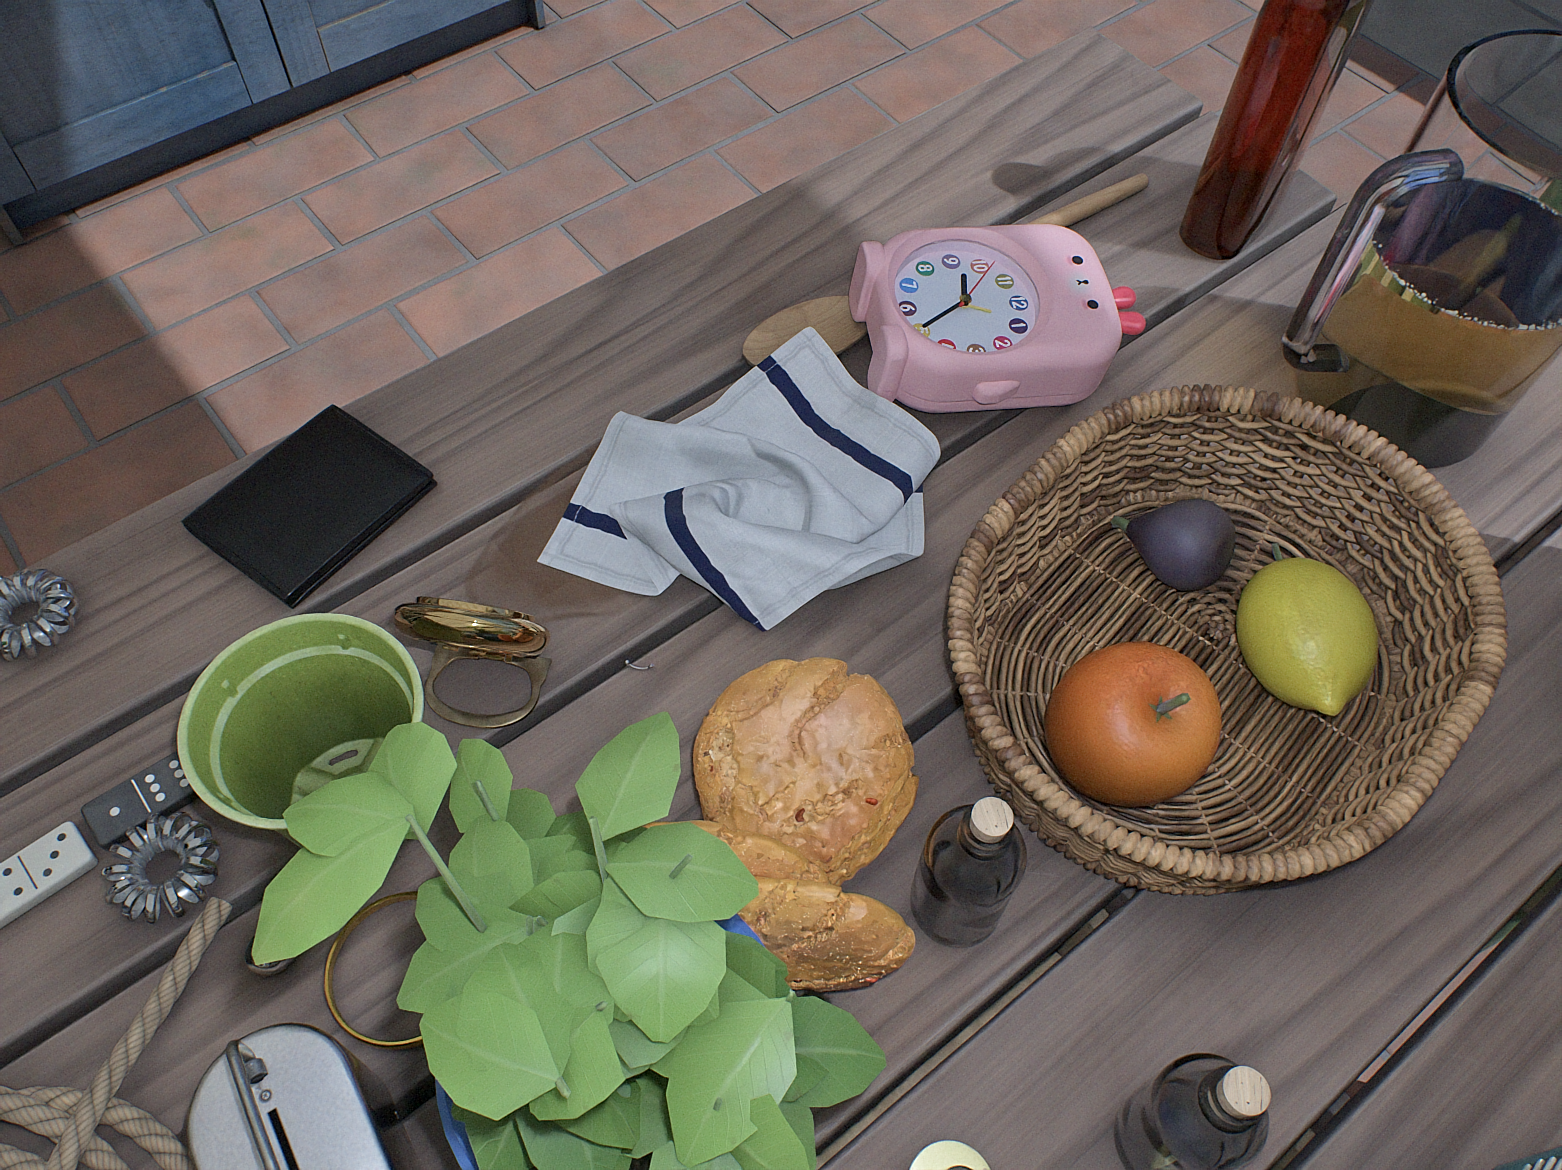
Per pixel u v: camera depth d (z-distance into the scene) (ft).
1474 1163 1.608
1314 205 2.607
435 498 2.148
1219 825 1.830
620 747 1.121
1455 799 1.882
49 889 1.743
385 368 5.540
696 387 2.303
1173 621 2.017
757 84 6.693
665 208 6.145
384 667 1.719
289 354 5.587
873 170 2.637
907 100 6.648
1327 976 1.734
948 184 2.618
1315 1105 1.642
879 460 2.158
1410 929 1.772
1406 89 6.802
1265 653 1.836
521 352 2.336
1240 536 2.141
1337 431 1.990
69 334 5.614
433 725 1.916
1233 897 1.792
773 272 2.465
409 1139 1.578
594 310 2.398
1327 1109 1.648
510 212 6.109
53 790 1.845
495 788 1.242
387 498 2.097
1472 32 7.086
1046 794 1.630
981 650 1.968
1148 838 1.602
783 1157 1.021
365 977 1.706
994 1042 1.677
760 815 1.688
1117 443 2.036
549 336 2.359
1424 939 1.765
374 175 6.233
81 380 5.466
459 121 6.478
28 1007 1.677
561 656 1.986
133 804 1.807
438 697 1.942
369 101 6.564
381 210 6.094
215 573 2.056
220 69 5.877
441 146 6.362
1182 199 2.609
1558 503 2.197
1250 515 2.150
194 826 1.765
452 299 5.780
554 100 6.582
